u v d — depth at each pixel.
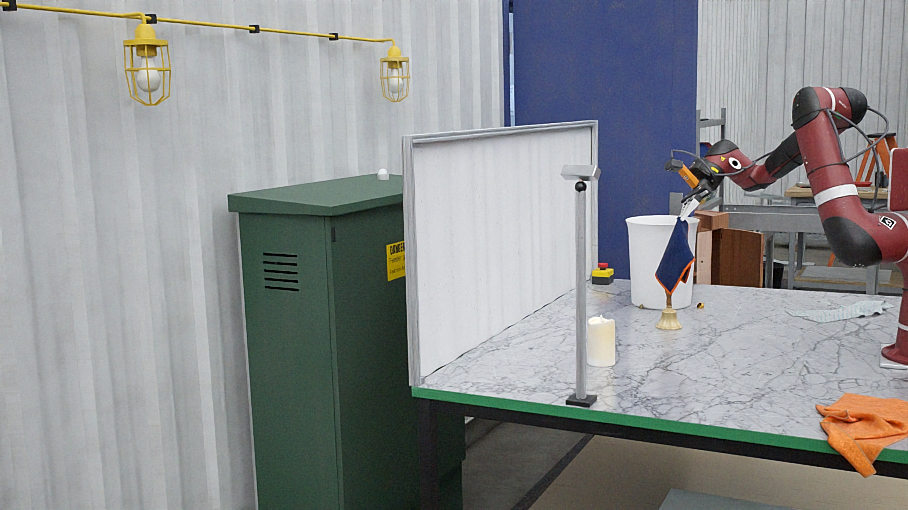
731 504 2.486
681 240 2.686
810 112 2.391
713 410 2.038
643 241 3.013
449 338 2.467
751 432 1.909
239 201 2.508
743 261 4.705
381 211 2.623
